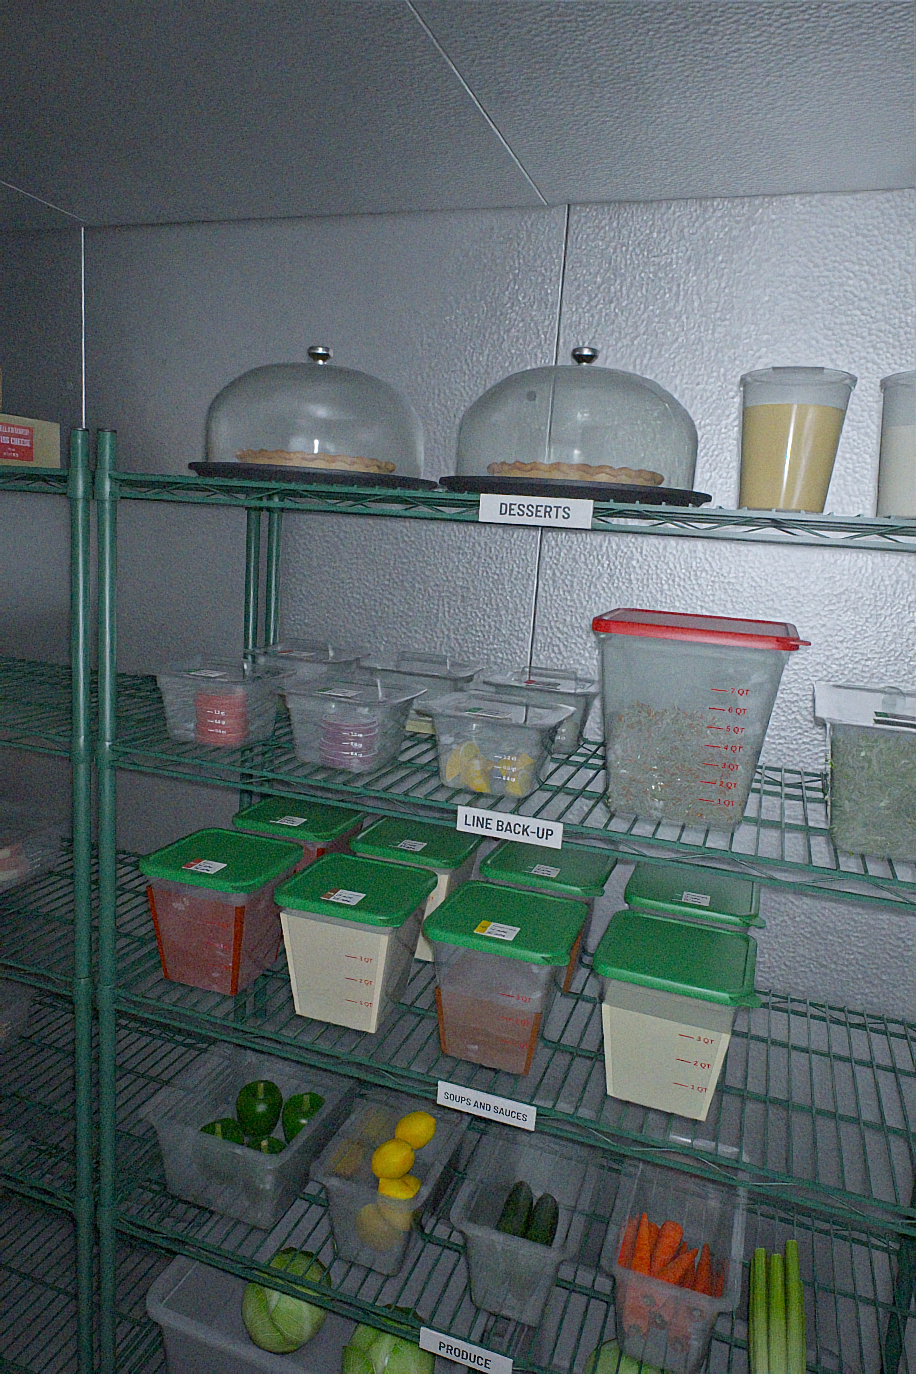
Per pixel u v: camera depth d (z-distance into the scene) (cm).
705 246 135.2
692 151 118.4
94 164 137.8
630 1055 112.4
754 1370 116.5
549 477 109.5
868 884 140.9
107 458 119.8
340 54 100.0
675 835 149.8
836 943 143.8
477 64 100.1
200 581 173.1
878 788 98.9
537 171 128.5
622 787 109.1
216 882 126.2
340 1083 179.6
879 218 127.2
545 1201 141.9
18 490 181.3
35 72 109.3
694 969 110.4
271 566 163.0
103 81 110.4
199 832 144.5
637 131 113.7
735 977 109.1
